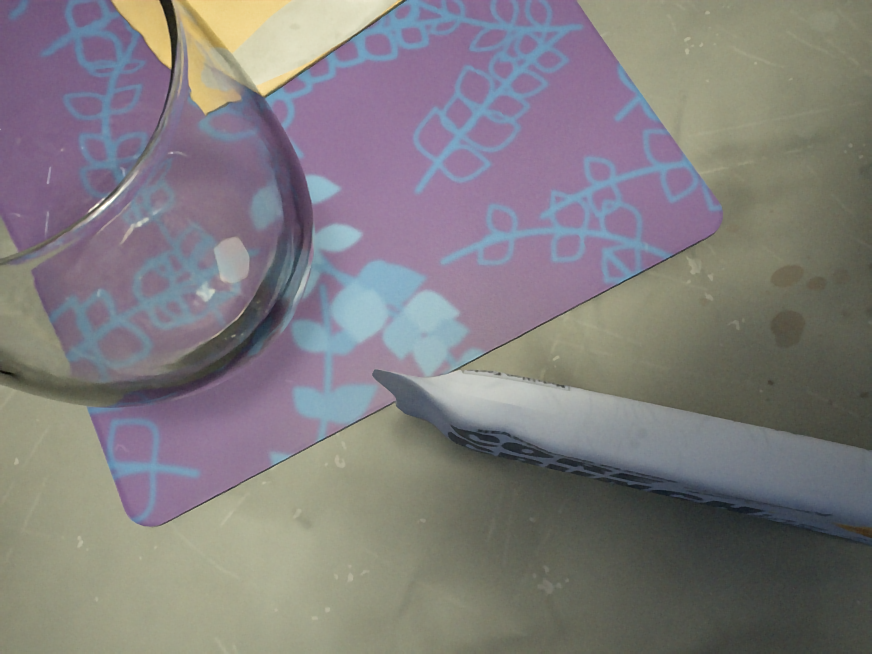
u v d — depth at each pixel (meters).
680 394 0.183
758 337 0.187
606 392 0.184
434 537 0.174
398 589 0.171
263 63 0.211
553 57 0.213
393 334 0.188
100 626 0.171
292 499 0.178
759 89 0.210
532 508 0.175
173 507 0.176
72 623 0.172
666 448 0.126
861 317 0.188
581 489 0.176
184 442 0.181
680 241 0.194
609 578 0.170
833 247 0.194
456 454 0.180
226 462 0.179
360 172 0.204
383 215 0.199
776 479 0.124
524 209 0.198
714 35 0.216
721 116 0.208
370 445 0.182
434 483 0.178
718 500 0.149
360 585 0.171
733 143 0.205
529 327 0.188
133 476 0.179
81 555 0.176
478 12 0.219
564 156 0.203
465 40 0.216
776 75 0.211
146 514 0.176
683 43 0.216
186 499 0.177
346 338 0.188
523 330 0.187
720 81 0.211
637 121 0.205
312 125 0.209
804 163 0.202
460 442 0.161
